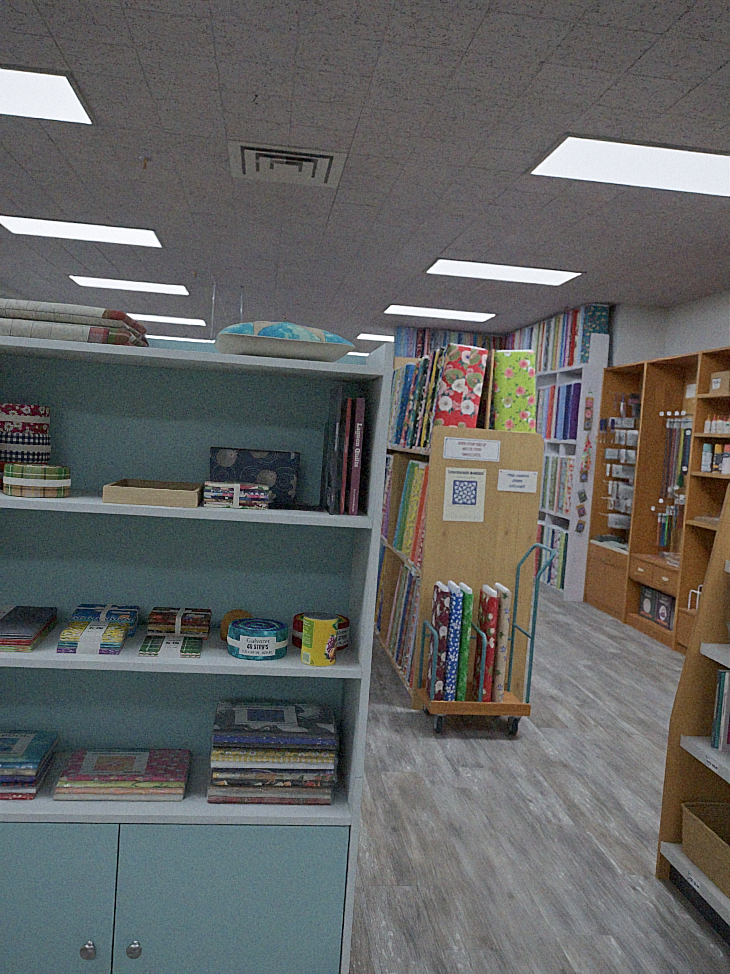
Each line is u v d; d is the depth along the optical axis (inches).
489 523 171.80
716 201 175.82
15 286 367.59
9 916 66.49
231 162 172.28
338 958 70.06
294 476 76.68
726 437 232.30
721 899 96.94
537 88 126.62
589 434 304.44
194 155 170.01
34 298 402.19
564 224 202.29
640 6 101.32
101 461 77.26
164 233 242.81
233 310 394.85
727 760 101.79
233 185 189.20
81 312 64.55
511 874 109.09
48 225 241.45
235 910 68.71
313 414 79.35
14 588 77.06
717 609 109.11
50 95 142.32
